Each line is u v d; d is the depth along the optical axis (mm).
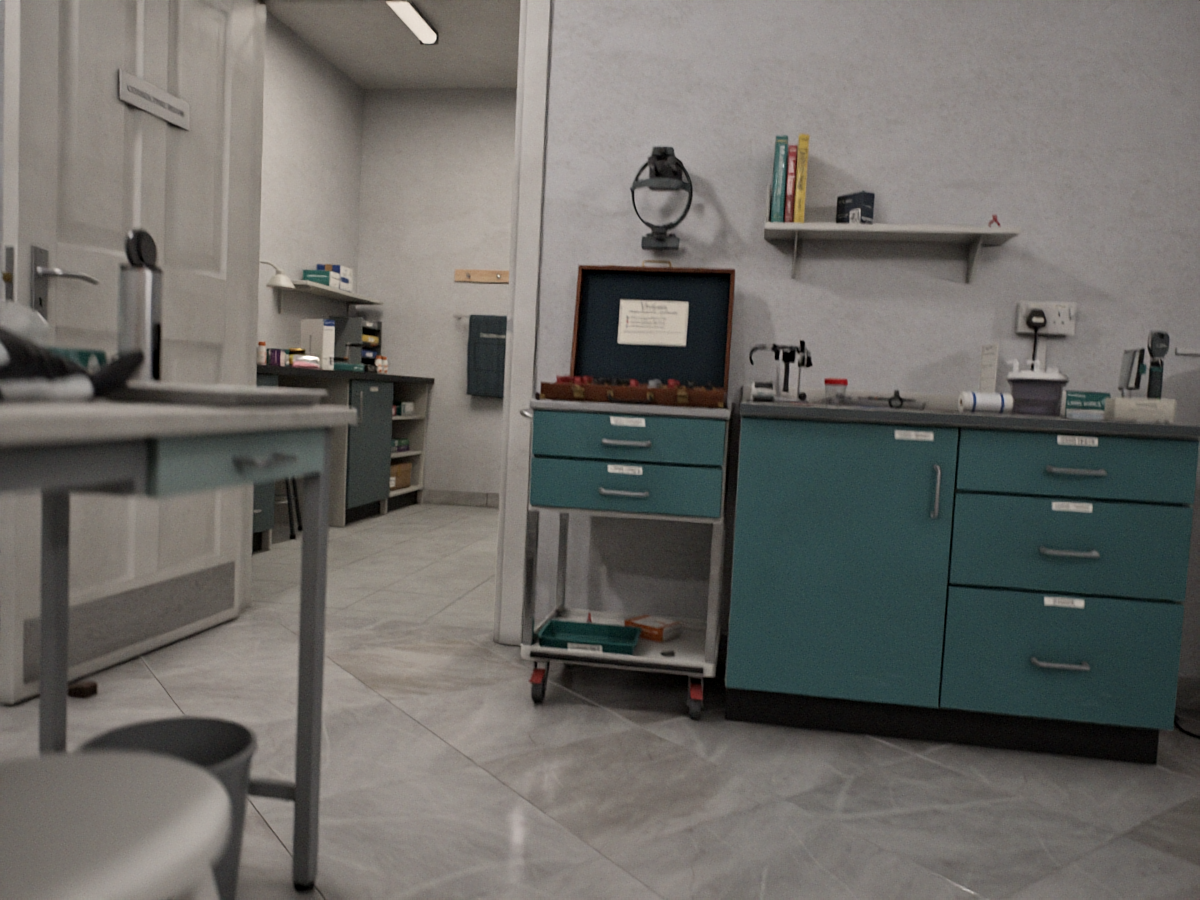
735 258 2733
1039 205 2587
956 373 2648
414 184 6240
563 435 2296
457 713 2267
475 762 1975
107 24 2326
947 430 2127
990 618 2135
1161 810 1904
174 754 1418
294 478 4840
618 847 1635
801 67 2672
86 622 2373
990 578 2130
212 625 2914
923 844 1703
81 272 2286
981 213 2613
